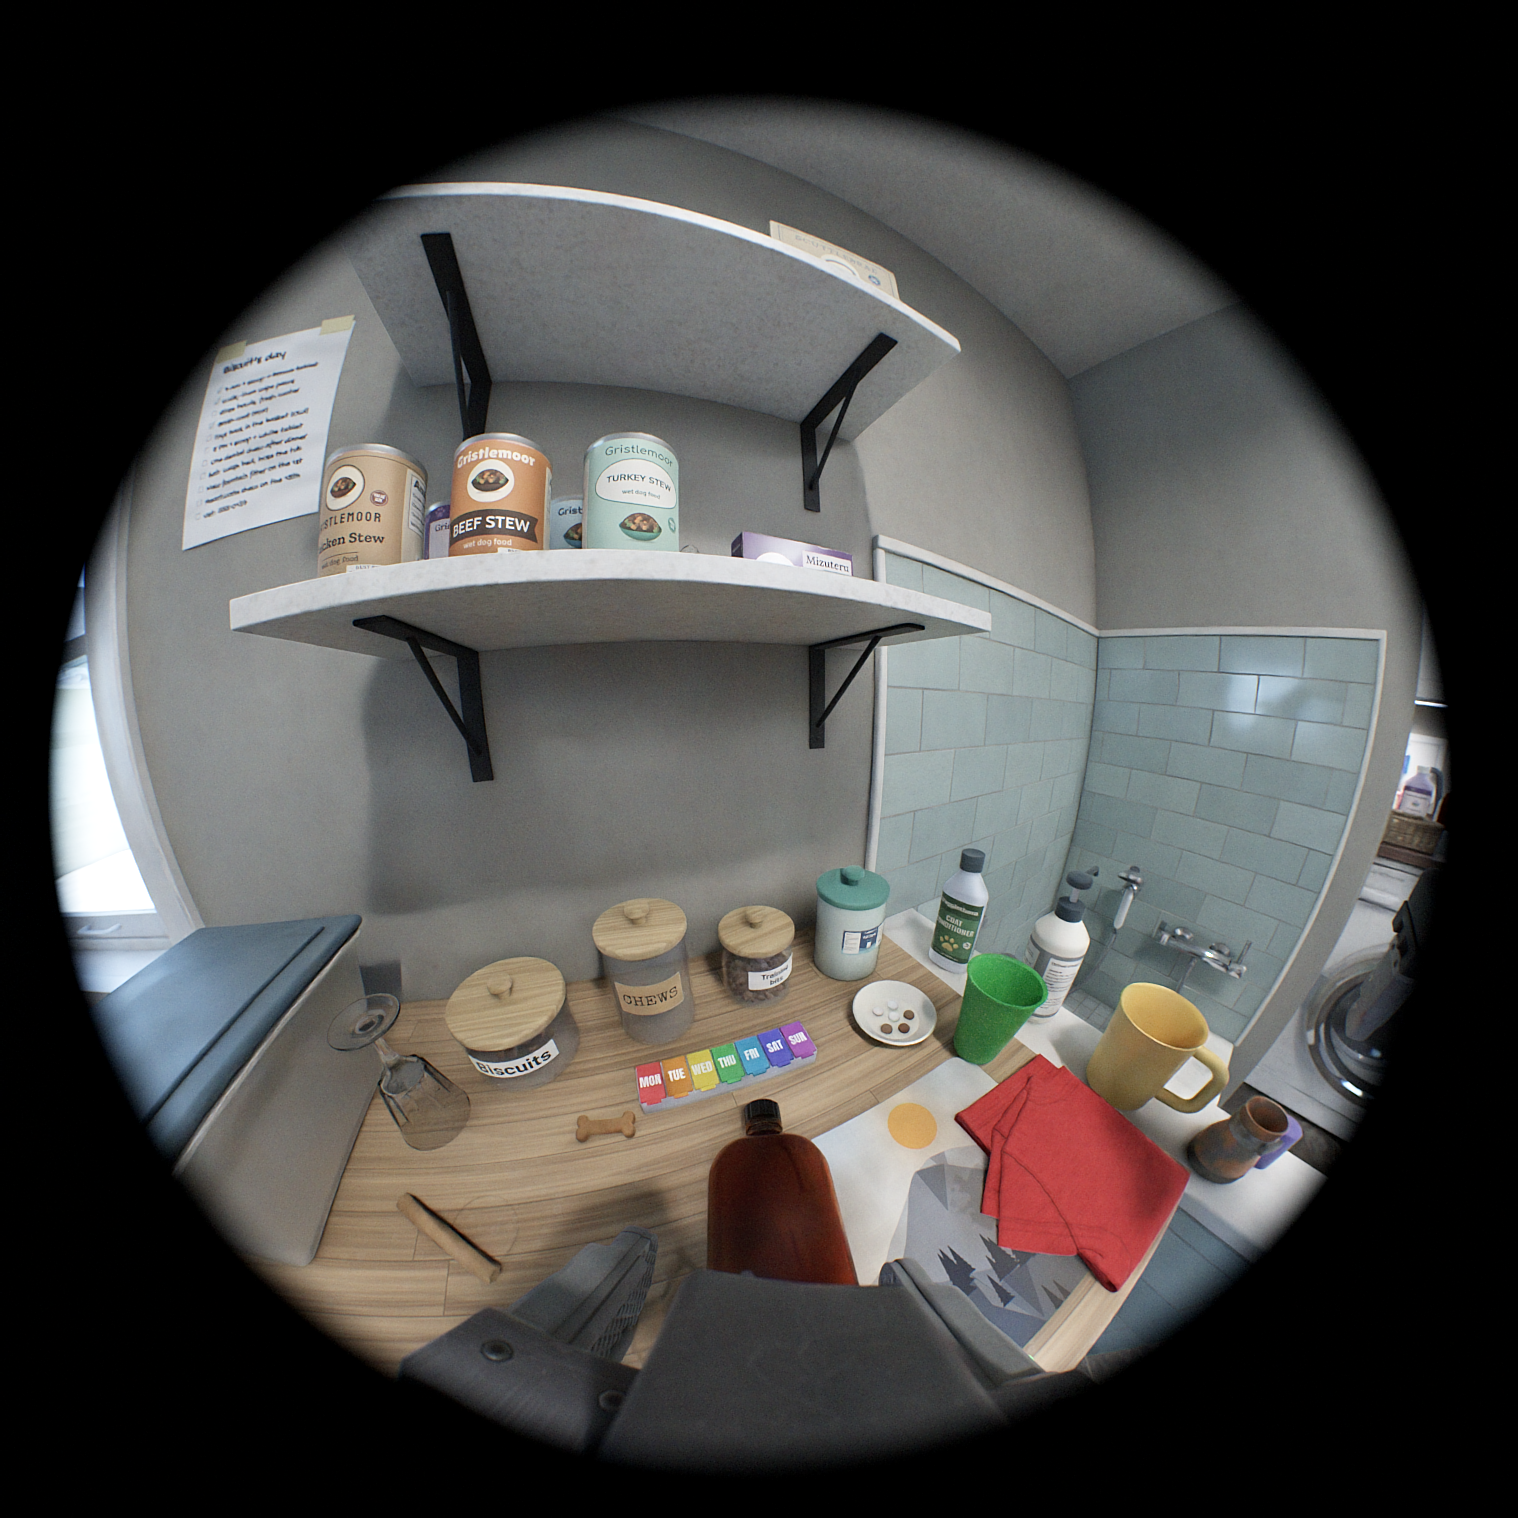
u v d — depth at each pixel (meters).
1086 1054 0.281
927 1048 0.314
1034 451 0.558
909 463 0.445
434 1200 0.140
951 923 0.460
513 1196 0.164
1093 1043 0.291
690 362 0.258
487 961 0.378
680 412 0.316
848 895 0.414
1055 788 0.815
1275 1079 0.388
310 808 0.259
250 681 0.201
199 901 0.192
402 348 0.144
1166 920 0.660
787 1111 0.263
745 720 0.443
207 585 0.148
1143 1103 0.191
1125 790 0.781
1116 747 0.796
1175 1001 0.217
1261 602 0.376
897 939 0.562
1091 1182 0.135
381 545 0.146
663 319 0.198
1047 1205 0.132
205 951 0.129
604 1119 0.241
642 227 0.105
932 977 0.419
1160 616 0.616
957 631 0.311
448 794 0.327
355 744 0.273
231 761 0.203
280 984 0.139
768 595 0.223
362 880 0.298
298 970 0.158
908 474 0.449
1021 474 0.552
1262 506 0.302
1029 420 0.535
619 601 0.216
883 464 0.429
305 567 0.205
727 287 0.169
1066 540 0.660
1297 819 0.360
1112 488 0.618
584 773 0.383
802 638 0.395
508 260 0.105
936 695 0.549
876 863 0.577
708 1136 0.239
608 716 0.380
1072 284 0.288
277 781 0.235
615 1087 0.282
